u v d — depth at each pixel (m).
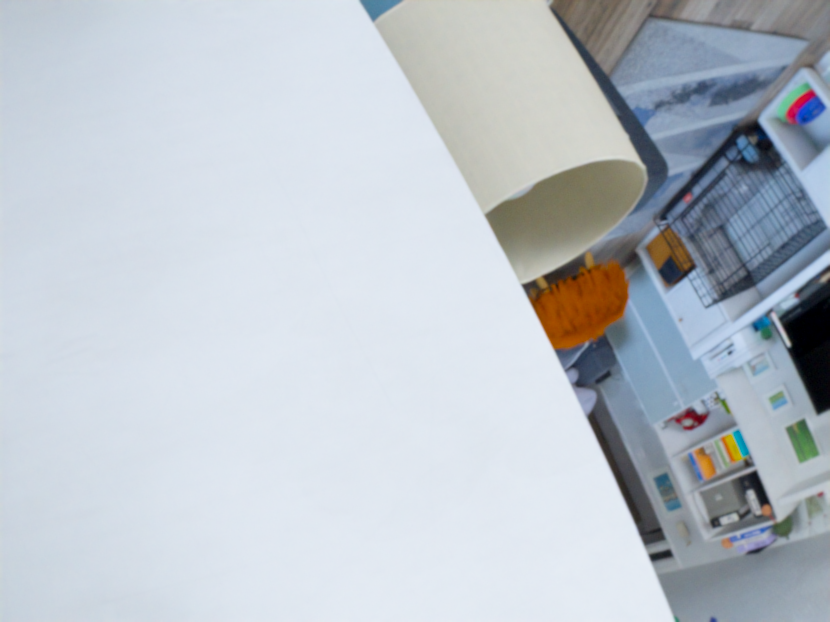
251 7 0.298
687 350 3.796
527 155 0.380
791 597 2.578
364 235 0.251
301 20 0.301
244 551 0.189
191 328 0.217
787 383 3.390
